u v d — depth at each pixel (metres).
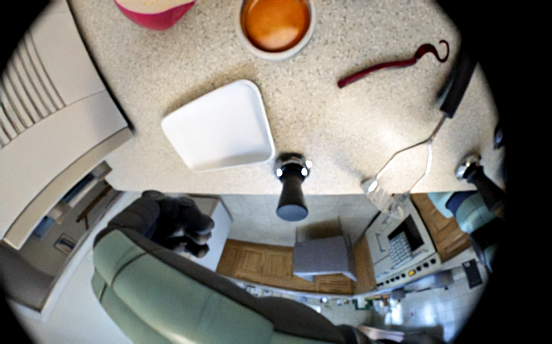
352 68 0.103
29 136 0.077
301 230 2.086
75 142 0.139
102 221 1.001
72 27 0.080
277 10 0.065
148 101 0.190
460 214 0.188
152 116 0.210
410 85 0.087
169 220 0.088
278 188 0.259
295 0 0.057
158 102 0.188
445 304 0.416
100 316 0.767
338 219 1.657
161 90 0.172
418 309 0.709
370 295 1.207
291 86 0.136
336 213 1.583
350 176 0.196
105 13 0.087
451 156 0.104
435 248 0.498
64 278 0.593
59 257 1.596
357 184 0.202
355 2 0.059
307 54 0.108
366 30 0.073
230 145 0.209
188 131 0.208
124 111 0.213
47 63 0.072
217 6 0.090
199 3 0.089
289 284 2.076
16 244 0.056
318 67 0.114
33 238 1.181
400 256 0.776
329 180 0.213
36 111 0.081
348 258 1.205
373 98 0.114
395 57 0.077
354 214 1.508
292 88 0.137
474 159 0.075
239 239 3.065
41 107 0.085
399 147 0.137
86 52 0.120
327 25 0.083
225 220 2.065
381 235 1.186
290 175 0.185
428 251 0.541
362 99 0.120
